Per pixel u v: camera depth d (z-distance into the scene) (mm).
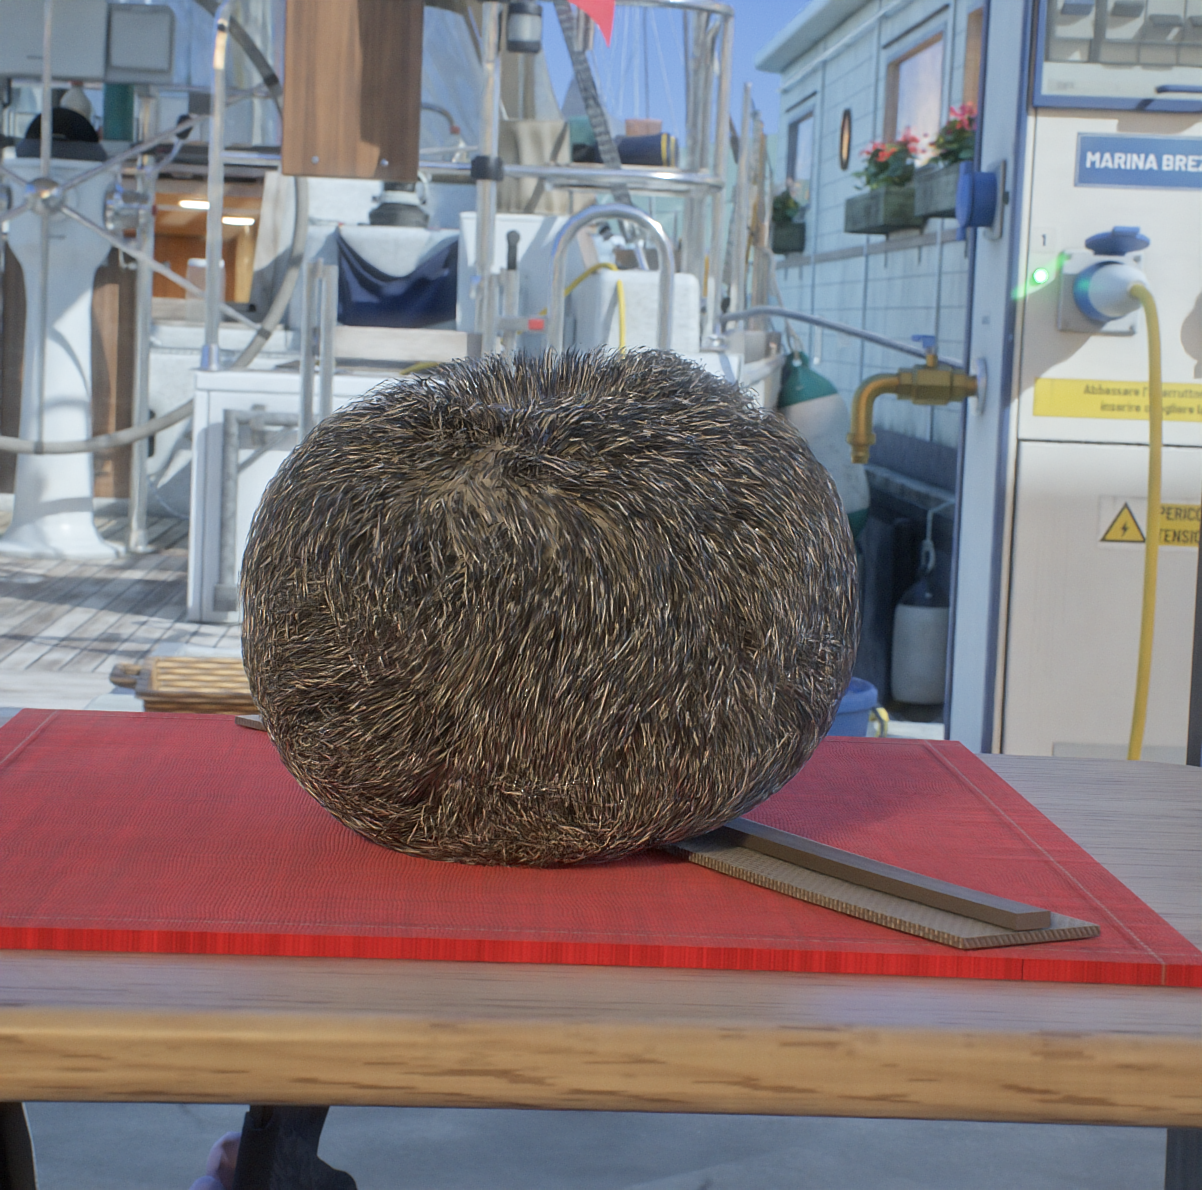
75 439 6710
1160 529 2852
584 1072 493
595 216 4699
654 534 575
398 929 539
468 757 583
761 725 598
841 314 14737
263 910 552
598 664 570
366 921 545
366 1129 2123
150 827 634
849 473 8874
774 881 588
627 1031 494
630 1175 2032
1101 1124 503
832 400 8879
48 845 609
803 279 16502
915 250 12352
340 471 598
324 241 8299
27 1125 908
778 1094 495
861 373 13877
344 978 516
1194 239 2833
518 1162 2055
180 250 12725
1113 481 2846
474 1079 491
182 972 516
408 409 605
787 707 605
